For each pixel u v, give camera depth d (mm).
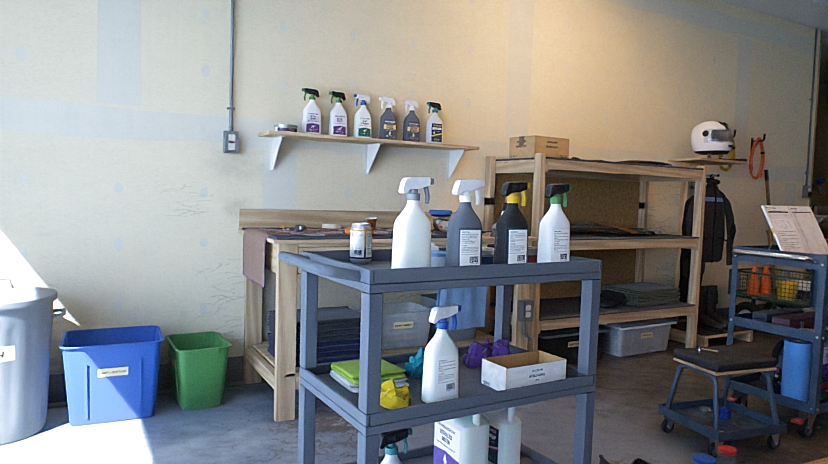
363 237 1830
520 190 1750
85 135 2927
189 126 3152
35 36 2800
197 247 3214
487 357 2015
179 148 3137
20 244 2830
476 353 2022
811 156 5904
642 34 4679
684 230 4788
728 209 4807
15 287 2589
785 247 2985
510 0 4064
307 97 3444
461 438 1835
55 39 2839
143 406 2774
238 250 3318
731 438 2524
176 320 3189
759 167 5458
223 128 3234
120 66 2978
